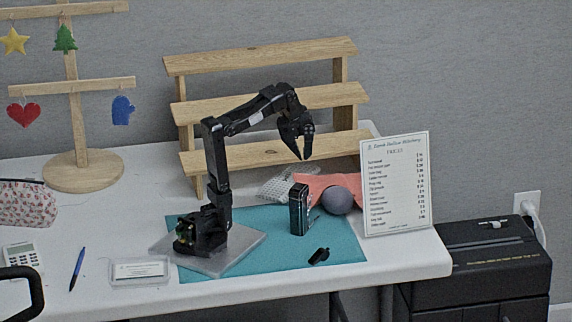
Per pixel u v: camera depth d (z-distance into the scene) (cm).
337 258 227.1
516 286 276.2
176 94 261.1
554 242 312.0
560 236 311.4
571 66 286.8
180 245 227.3
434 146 290.5
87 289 220.7
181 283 221.3
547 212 306.8
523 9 276.8
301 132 228.4
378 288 308.5
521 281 275.8
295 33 268.7
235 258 225.6
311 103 252.5
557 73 287.0
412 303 273.5
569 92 290.3
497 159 295.9
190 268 224.7
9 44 235.5
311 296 305.6
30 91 245.2
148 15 260.0
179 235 223.3
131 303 217.6
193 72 251.5
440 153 291.8
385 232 233.2
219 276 222.0
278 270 224.1
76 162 259.0
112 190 252.1
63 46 237.2
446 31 275.7
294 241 232.8
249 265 225.8
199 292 219.6
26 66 260.4
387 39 273.8
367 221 231.6
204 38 265.1
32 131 268.2
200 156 248.8
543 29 280.4
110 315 217.9
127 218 242.1
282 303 305.0
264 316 305.9
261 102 222.9
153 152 266.3
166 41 263.7
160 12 260.1
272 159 246.9
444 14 273.5
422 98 283.2
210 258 225.8
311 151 231.8
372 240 232.8
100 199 249.0
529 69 285.0
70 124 269.1
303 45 260.7
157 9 259.7
